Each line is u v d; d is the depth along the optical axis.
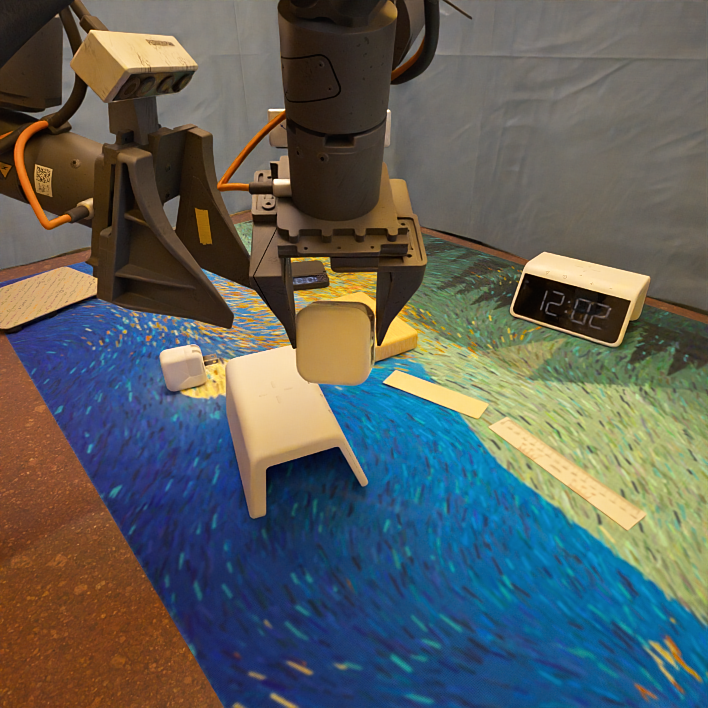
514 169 0.894
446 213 1.052
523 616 0.355
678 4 0.646
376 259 0.297
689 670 0.324
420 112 0.998
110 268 0.305
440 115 0.968
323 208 0.290
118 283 0.317
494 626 0.349
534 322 0.717
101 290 0.314
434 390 0.581
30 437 0.520
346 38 0.215
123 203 0.286
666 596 0.367
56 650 0.338
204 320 0.338
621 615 0.355
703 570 0.385
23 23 0.084
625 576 0.381
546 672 0.323
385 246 0.297
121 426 0.533
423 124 1.002
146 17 0.915
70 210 0.294
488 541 0.408
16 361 0.644
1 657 0.334
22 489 0.460
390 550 0.401
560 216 0.857
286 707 0.307
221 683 0.319
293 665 0.328
